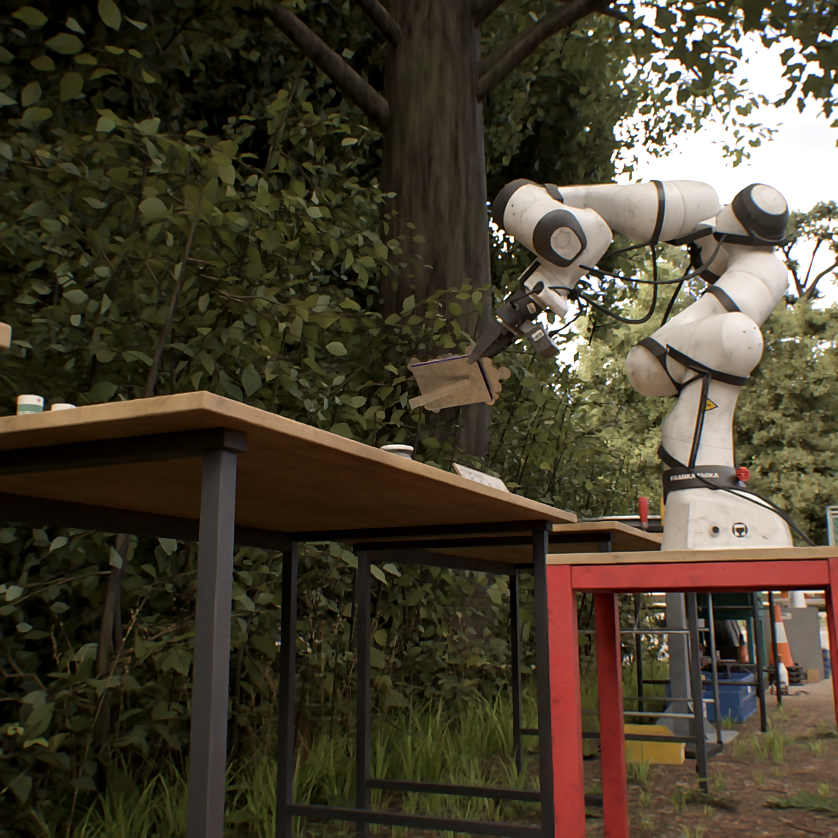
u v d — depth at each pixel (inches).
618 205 67.15
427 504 61.54
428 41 200.10
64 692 81.69
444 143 195.31
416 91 198.31
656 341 62.07
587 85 391.21
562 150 388.23
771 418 1347.78
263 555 110.35
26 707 81.98
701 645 243.23
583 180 391.58
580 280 391.50
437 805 105.46
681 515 57.93
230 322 137.81
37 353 99.33
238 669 102.95
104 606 87.34
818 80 250.91
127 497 57.22
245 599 95.43
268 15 201.88
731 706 196.07
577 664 54.53
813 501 1272.56
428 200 193.78
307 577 124.68
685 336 59.81
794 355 1337.19
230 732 102.62
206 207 102.90
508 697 176.79
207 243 125.80
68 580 87.02
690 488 58.27
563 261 64.05
